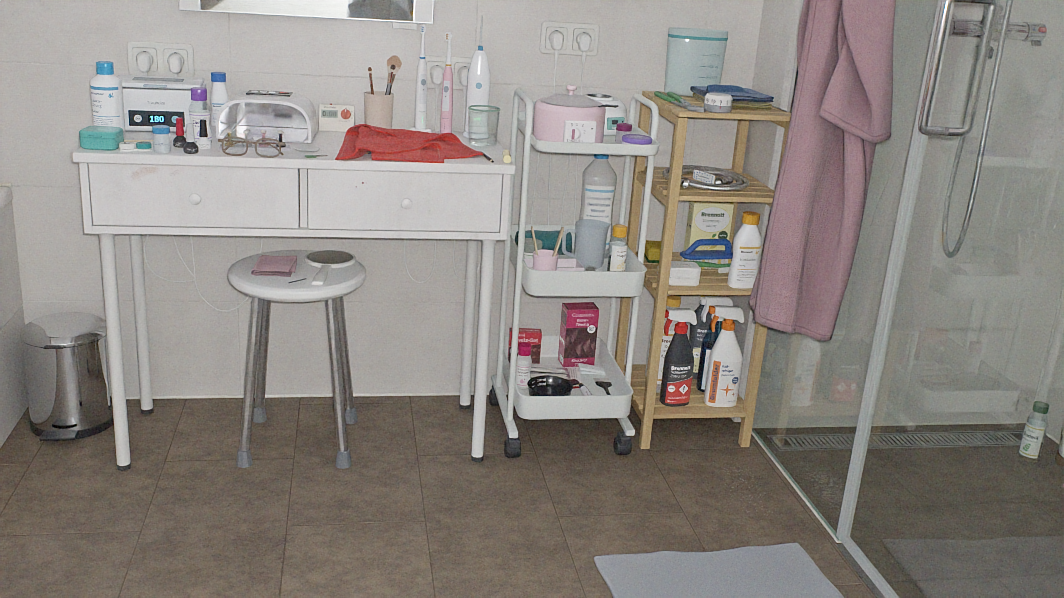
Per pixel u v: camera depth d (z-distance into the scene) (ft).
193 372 8.961
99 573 6.574
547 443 8.675
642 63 8.714
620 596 6.662
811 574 7.045
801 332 7.525
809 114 6.910
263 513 7.363
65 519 7.123
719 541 7.421
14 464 7.771
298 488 7.718
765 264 7.269
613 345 9.574
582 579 6.868
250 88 8.235
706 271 8.779
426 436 8.646
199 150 7.152
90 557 6.728
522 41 8.479
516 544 7.208
